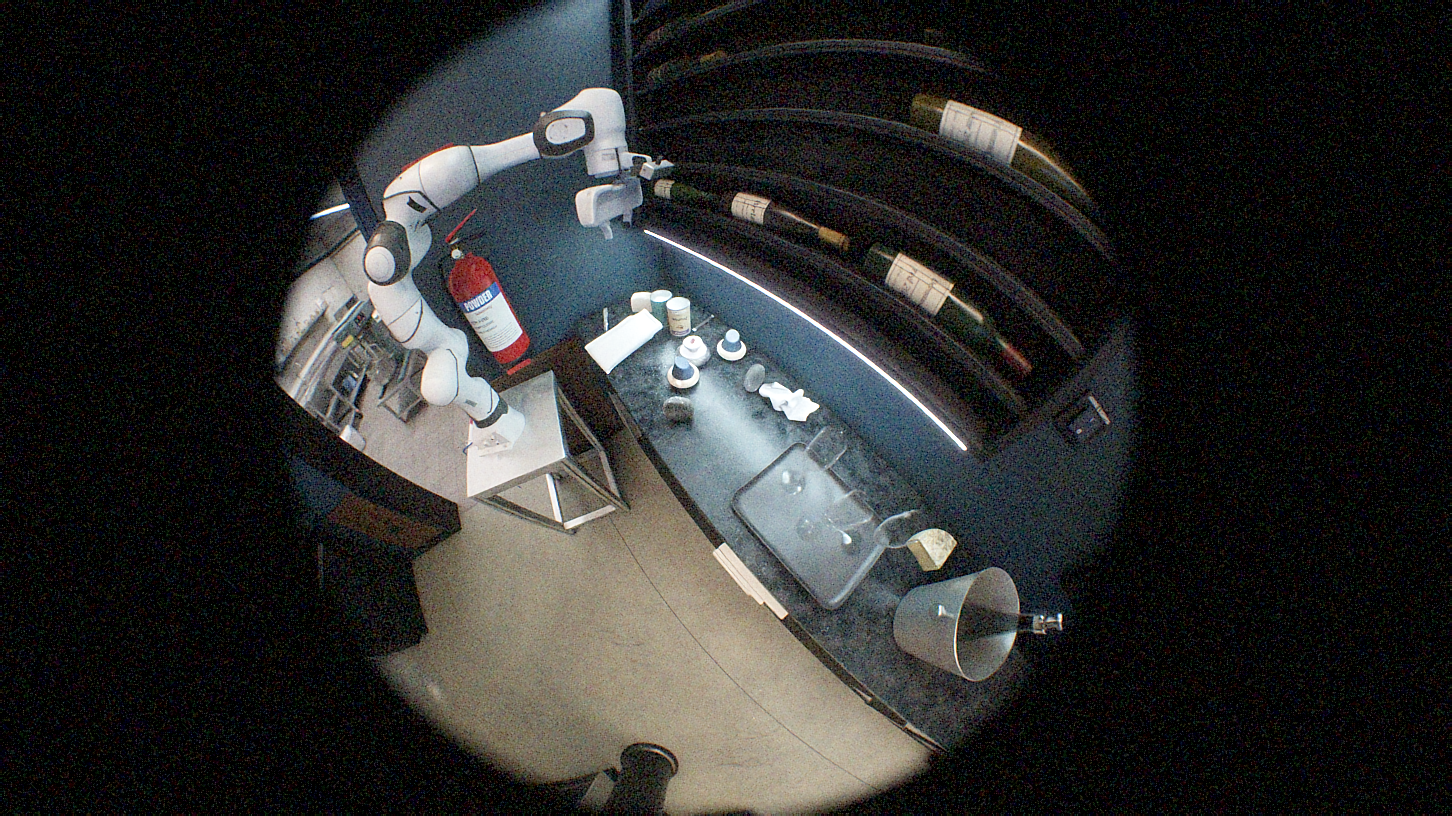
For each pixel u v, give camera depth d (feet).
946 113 0.324
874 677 0.873
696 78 0.929
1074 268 0.298
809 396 2.306
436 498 3.350
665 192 1.910
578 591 3.367
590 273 2.786
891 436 1.750
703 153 1.615
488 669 2.007
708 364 2.526
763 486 1.788
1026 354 0.662
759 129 1.150
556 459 2.217
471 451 2.180
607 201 1.318
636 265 3.124
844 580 1.344
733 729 1.946
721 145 1.444
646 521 4.249
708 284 2.780
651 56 0.926
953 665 0.487
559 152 0.927
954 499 1.381
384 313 0.828
